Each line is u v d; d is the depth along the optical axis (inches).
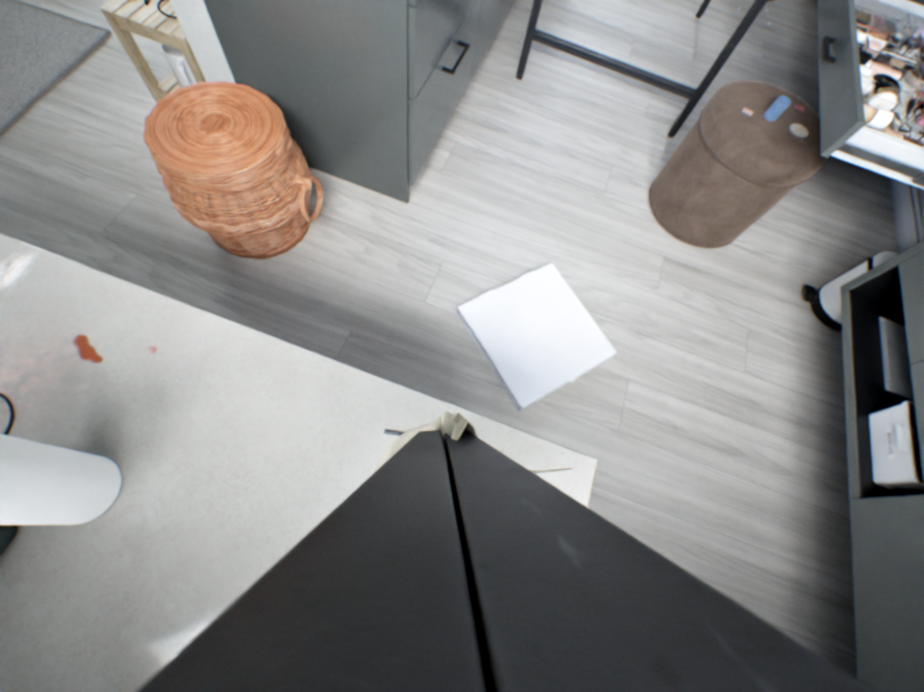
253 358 21.88
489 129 72.43
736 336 62.64
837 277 70.05
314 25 44.18
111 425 19.75
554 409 54.31
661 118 79.80
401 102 48.78
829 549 52.09
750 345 62.35
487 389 54.12
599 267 64.15
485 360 55.65
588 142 74.52
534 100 76.89
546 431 53.03
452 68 58.00
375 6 40.48
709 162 57.02
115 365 20.81
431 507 2.12
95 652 16.54
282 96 53.85
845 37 46.41
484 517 1.99
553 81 79.71
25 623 16.59
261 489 19.56
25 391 19.81
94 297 21.98
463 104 73.95
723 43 92.60
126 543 18.05
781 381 60.65
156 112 44.68
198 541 18.43
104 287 22.26
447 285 59.30
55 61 64.56
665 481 52.61
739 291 66.05
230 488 19.40
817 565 51.13
